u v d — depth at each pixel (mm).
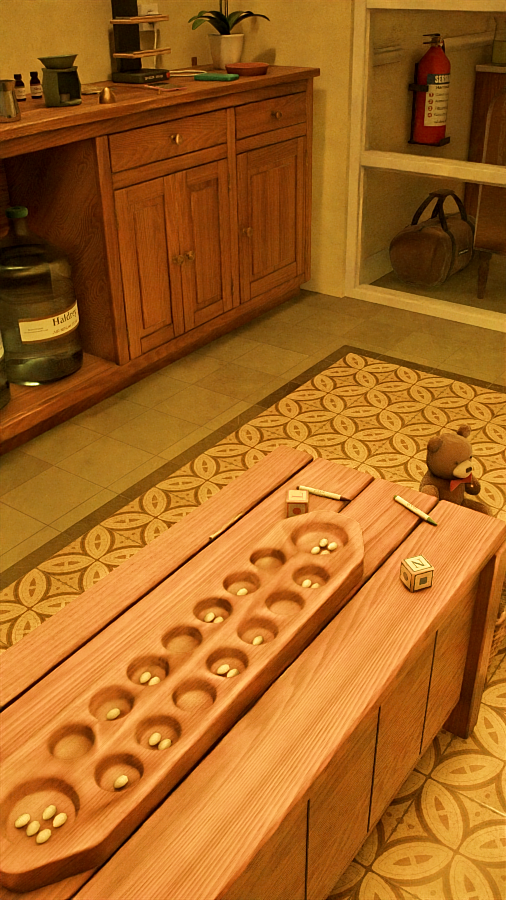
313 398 2574
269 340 2971
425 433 2372
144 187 2394
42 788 825
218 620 1036
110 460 2278
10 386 2432
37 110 2160
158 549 1198
